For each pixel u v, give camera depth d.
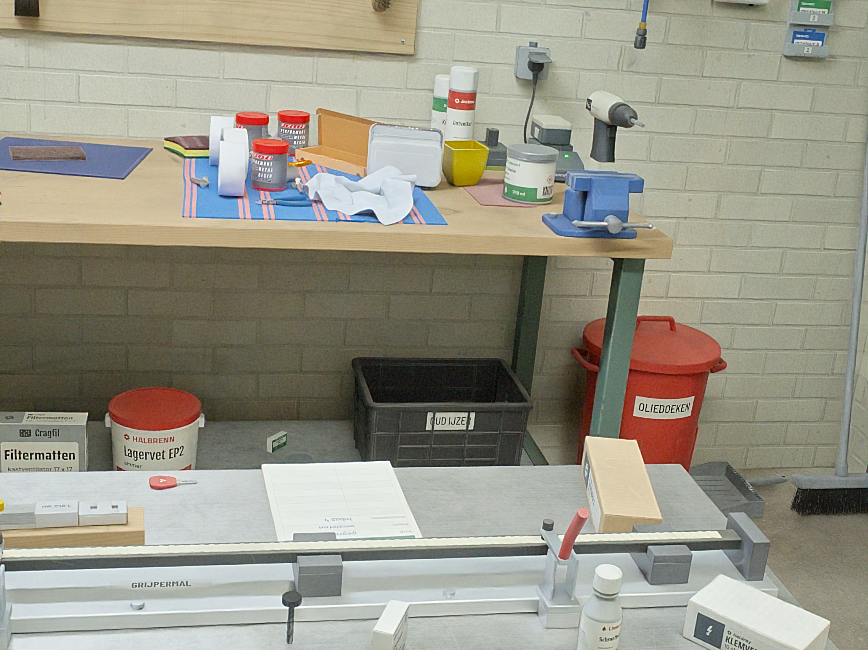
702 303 3.318
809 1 3.053
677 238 3.233
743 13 3.052
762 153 3.197
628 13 2.991
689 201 3.203
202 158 2.700
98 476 1.304
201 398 3.117
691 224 3.227
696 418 3.083
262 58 2.850
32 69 2.755
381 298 3.122
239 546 1.092
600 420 2.562
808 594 2.902
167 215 2.244
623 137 3.102
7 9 2.682
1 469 2.583
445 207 2.491
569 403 3.343
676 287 3.284
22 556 1.044
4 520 1.142
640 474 1.323
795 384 3.471
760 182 3.226
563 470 1.418
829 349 3.453
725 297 3.326
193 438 2.703
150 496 1.272
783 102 3.159
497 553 1.137
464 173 2.658
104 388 3.055
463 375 3.070
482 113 3.005
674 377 2.965
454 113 2.757
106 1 2.717
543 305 3.222
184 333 3.047
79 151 2.619
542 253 2.352
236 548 1.089
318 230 2.245
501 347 3.240
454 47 2.933
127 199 2.327
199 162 2.665
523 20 2.944
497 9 2.922
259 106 2.888
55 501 1.172
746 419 3.479
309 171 2.678
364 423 2.833
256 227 2.221
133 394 2.751
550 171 2.563
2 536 1.040
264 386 3.141
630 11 2.991
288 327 3.098
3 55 2.732
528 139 2.912
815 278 3.363
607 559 1.200
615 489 1.283
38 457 2.588
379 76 2.921
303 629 1.069
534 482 1.382
